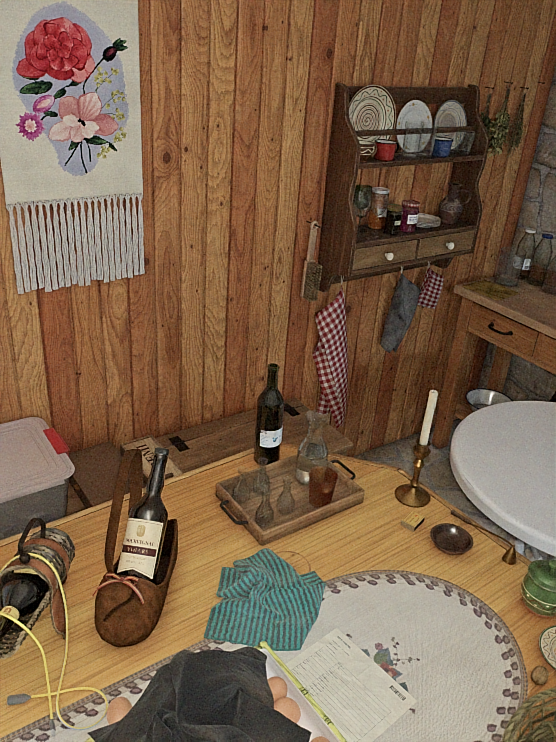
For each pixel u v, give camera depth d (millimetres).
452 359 3115
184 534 1578
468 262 3074
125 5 1762
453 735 1175
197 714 1049
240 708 1059
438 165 2693
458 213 2663
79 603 1377
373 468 1861
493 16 2521
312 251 2448
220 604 1377
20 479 1814
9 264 1891
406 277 2874
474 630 1383
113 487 2105
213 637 1321
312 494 1728
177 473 2191
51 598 1266
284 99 2169
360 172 2480
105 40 1771
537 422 2218
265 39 2038
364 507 1710
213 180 2144
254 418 2621
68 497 2133
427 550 1586
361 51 2252
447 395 3192
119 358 2231
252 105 2108
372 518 1674
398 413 3273
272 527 1607
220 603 1378
